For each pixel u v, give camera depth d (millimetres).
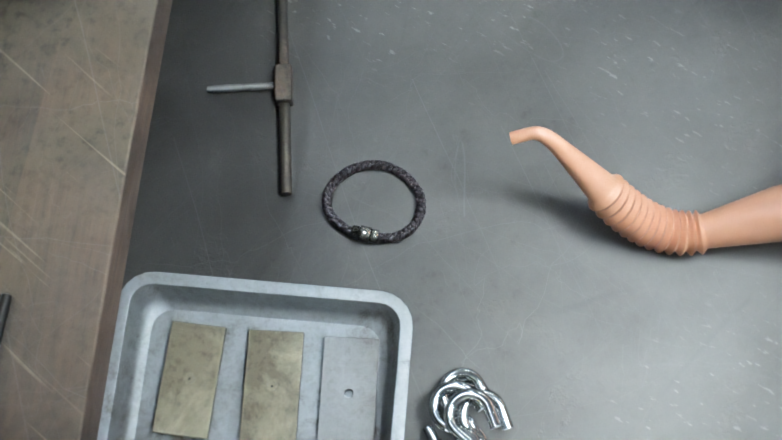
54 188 455
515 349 721
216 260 743
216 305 728
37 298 438
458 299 733
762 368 715
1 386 426
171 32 804
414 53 797
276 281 738
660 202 756
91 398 430
